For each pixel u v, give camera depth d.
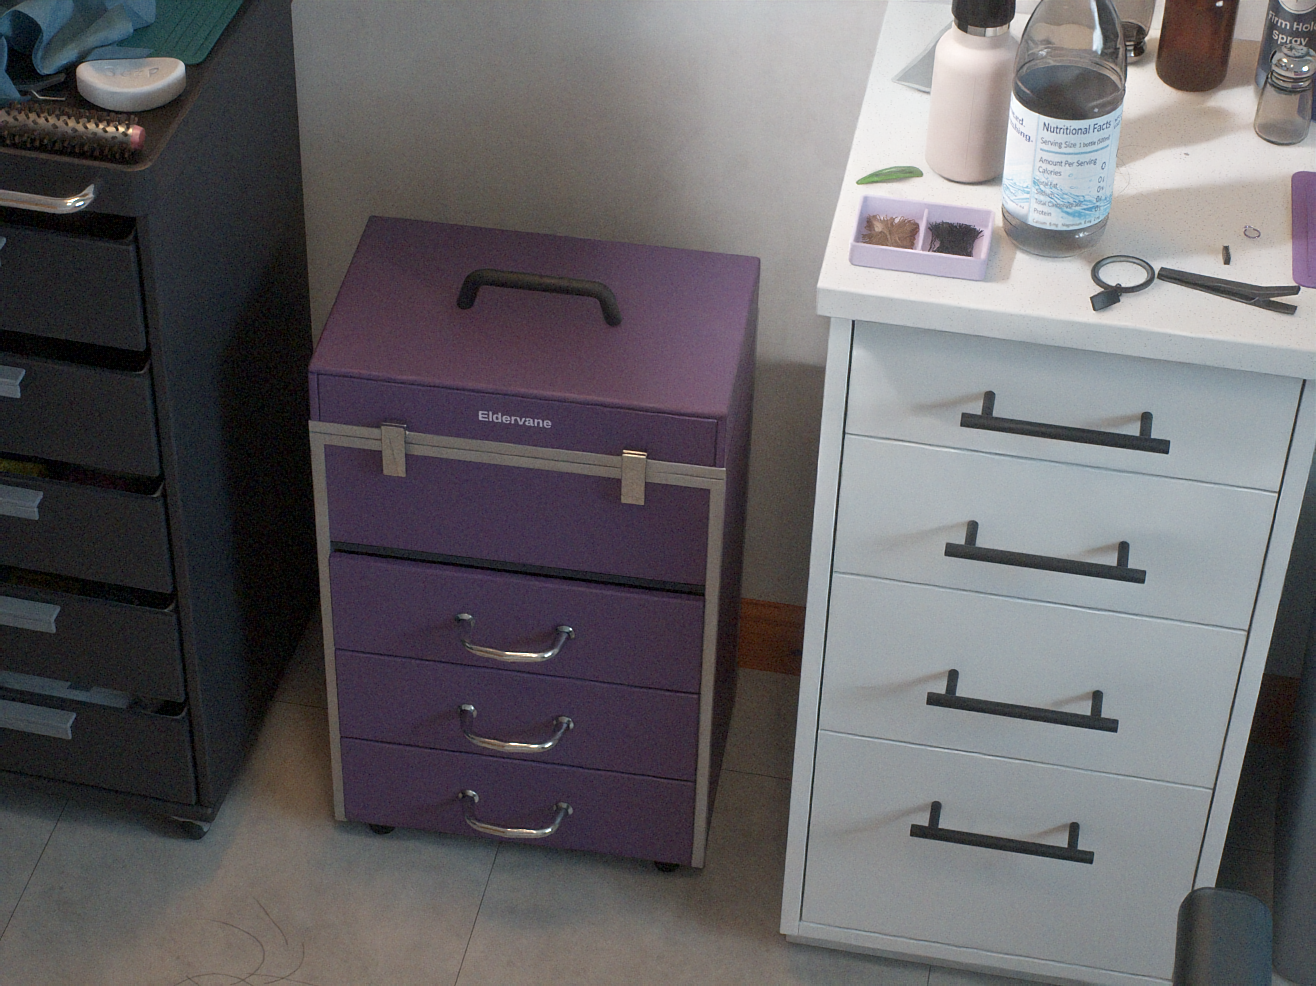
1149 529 2.359
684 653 2.649
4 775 2.846
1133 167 2.369
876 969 2.794
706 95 2.688
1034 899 2.665
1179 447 2.299
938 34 2.517
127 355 2.638
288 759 3.001
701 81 2.679
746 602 3.081
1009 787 2.579
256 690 2.894
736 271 2.639
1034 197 2.220
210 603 2.692
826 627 2.521
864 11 2.598
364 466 2.577
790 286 2.810
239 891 2.856
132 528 2.578
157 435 2.536
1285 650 2.984
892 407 2.330
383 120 2.778
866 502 2.399
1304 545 2.891
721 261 2.651
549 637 2.663
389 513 2.609
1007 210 2.253
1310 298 2.229
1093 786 2.558
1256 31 2.534
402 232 2.677
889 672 2.518
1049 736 2.529
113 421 2.499
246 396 2.698
